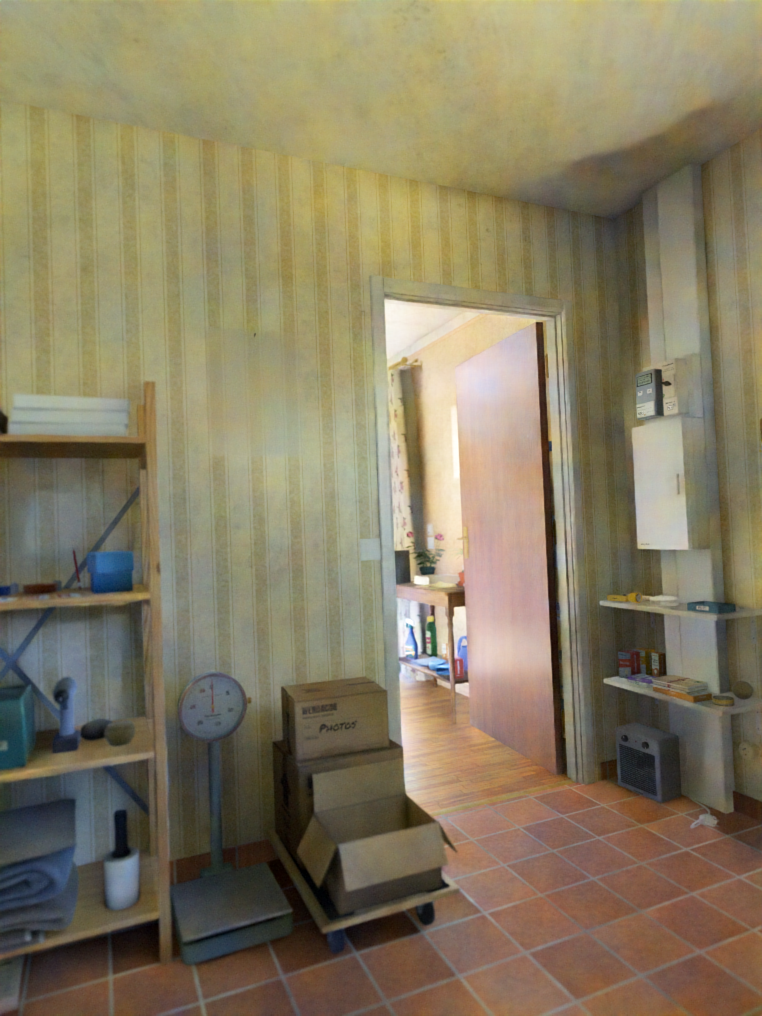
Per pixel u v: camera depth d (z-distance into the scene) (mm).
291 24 1779
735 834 2315
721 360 2512
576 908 1911
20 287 2034
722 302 2502
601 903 1931
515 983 1610
